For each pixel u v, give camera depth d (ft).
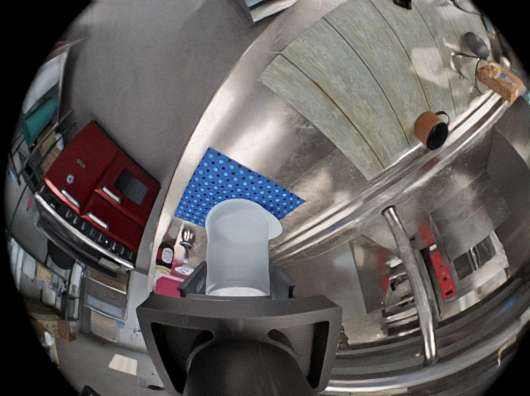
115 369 2.688
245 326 0.198
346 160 1.251
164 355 0.166
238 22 1.857
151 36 1.532
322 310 0.228
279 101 0.869
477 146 0.872
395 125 0.985
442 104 0.777
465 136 0.868
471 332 0.632
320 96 0.845
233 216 1.625
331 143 1.123
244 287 3.371
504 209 0.802
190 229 1.833
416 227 2.078
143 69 2.070
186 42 1.950
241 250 2.360
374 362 1.420
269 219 1.697
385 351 1.641
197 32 1.842
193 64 2.383
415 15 0.309
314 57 0.661
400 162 1.283
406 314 5.592
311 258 2.384
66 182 1.536
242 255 2.509
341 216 1.767
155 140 3.573
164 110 3.022
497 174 0.863
